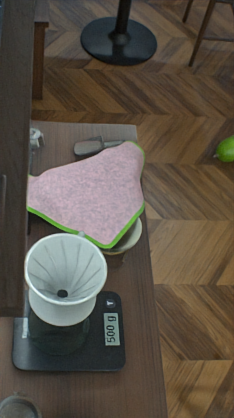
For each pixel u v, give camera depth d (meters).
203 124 2.571
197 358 1.919
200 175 2.392
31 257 0.791
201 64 2.817
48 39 2.831
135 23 2.940
